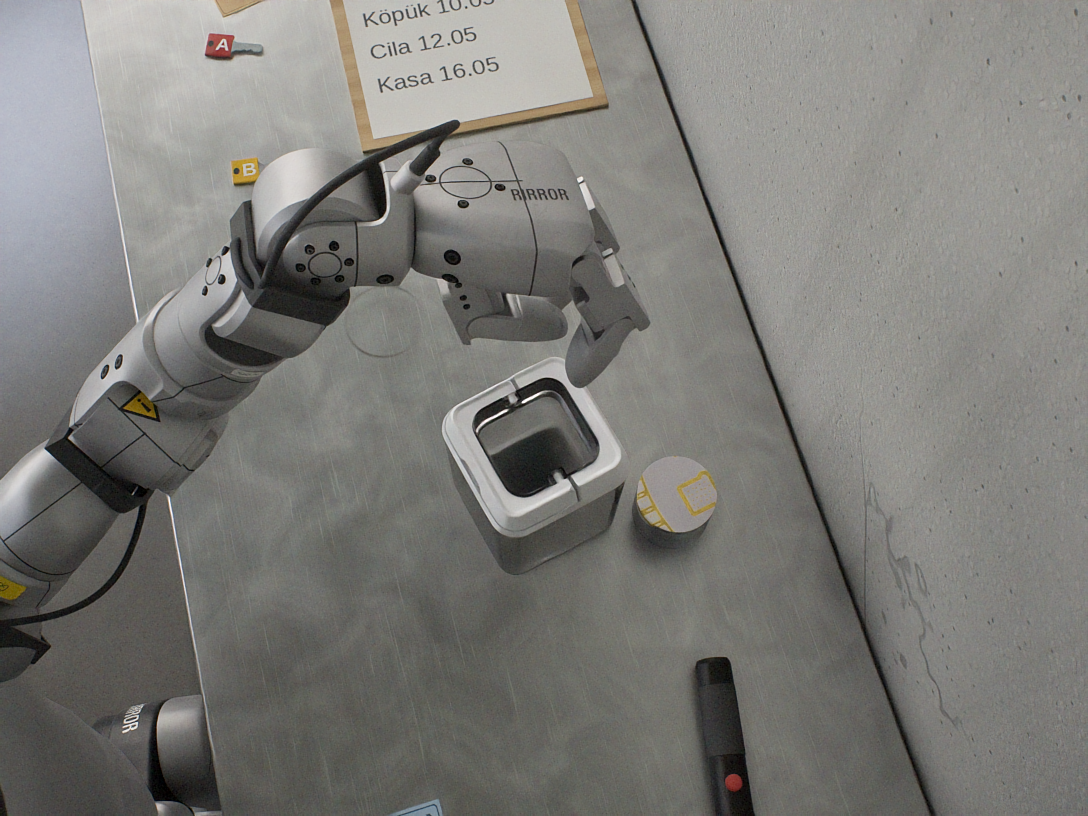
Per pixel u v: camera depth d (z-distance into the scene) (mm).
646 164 1130
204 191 1114
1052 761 722
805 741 949
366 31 1173
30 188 2121
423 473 1022
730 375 1057
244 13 1184
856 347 862
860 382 871
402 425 1036
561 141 1138
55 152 2147
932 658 865
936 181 687
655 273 1091
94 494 716
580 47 1170
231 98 1150
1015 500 688
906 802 934
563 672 965
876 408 854
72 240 2086
